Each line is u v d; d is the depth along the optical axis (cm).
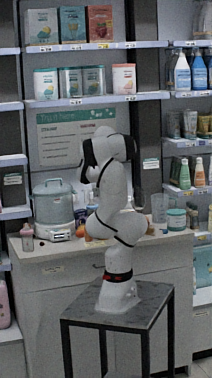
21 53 300.9
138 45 294.1
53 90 288.8
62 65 309.9
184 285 303.1
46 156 317.5
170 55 319.1
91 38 287.8
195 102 339.2
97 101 293.9
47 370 288.9
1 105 279.2
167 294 246.4
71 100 289.6
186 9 324.8
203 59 325.1
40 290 279.6
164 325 304.8
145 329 218.7
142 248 290.4
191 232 295.8
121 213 234.2
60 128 316.5
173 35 325.8
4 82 292.0
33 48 277.9
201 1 326.5
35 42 279.6
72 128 318.7
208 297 333.0
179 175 326.8
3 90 292.7
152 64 314.8
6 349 294.5
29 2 296.7
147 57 313.0
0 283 302.0
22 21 297.8
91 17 285.4
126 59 320.3
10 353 295.7
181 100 336.1
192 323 310.2
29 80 306.1
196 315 324.3
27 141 312.4
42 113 311.6
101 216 229.2
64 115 315.6
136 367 305.3
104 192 222.3
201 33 312.0
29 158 315.4
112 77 304.3
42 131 313.7
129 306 234.2
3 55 288.8
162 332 305.4
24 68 303.8
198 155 347.1
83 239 293.5
